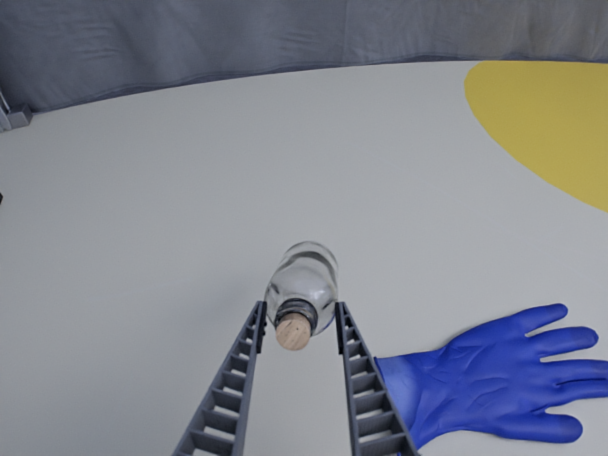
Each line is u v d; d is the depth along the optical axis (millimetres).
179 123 509
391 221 399
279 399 284
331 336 318
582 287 345
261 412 277
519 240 384
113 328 318
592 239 385
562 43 666
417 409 265
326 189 428
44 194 424
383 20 563
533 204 418
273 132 495
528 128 516
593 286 345
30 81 498
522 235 388
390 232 390
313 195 422
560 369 281
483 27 602
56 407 269
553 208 414
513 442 257
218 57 568
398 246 378
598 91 612
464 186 435
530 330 310
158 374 294
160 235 385
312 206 412
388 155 467
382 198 420
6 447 243
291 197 420
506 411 262
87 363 296
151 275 354
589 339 299
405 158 464
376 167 453
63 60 495
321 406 281
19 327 313
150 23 492
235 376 144
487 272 358
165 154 467
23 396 272
